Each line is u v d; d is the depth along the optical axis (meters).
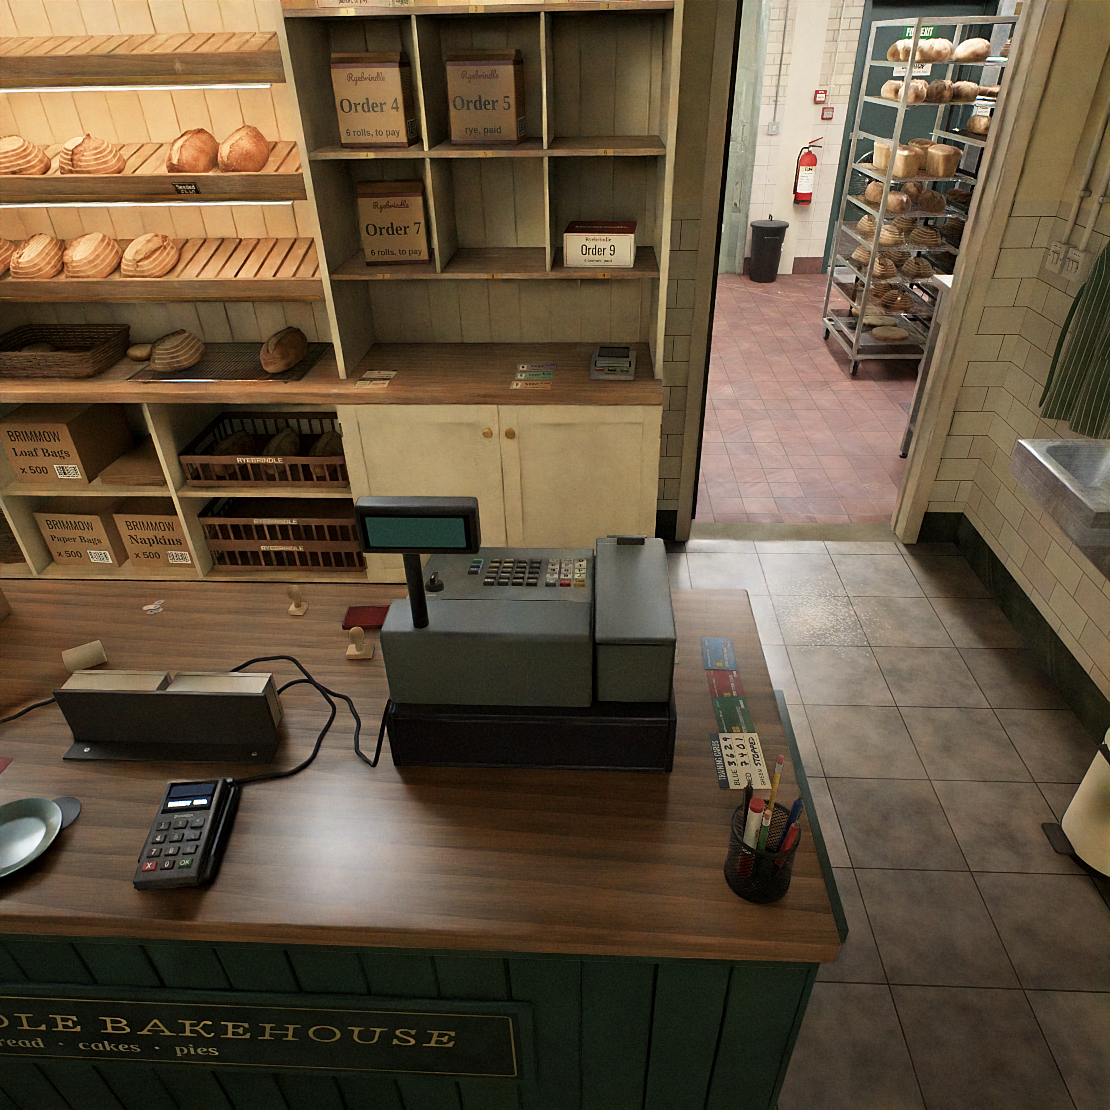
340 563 3.017
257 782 1.123
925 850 2.059
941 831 2.108
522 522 2.751
